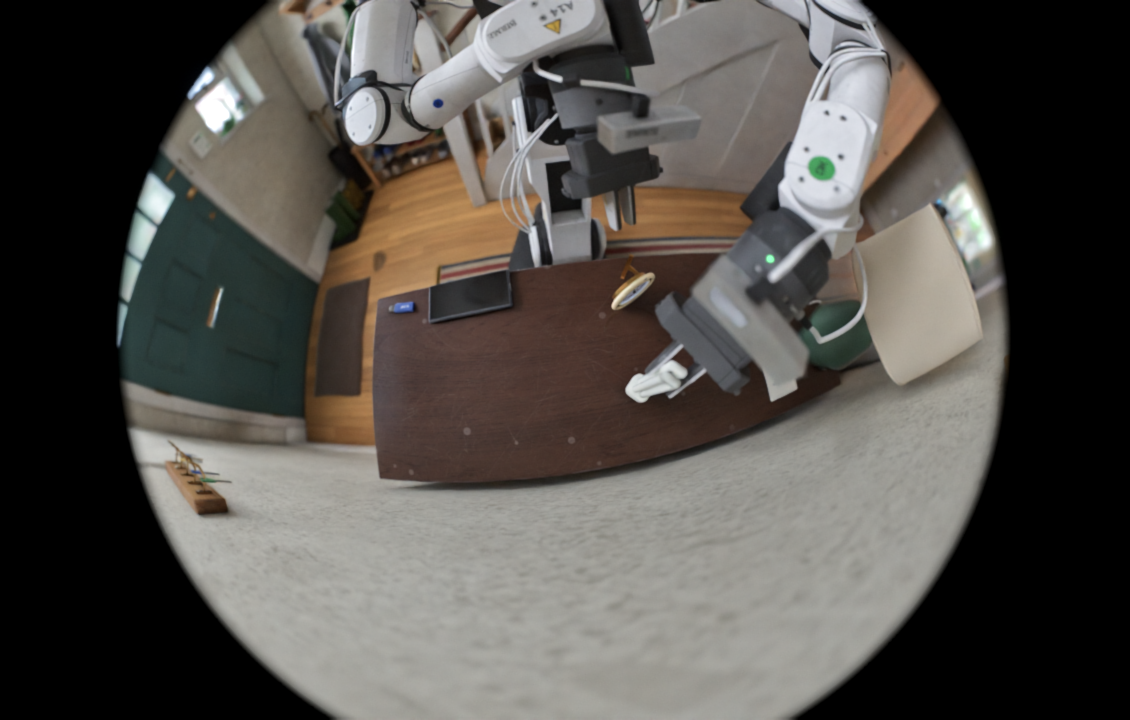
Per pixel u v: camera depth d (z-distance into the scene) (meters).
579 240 0.632
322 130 1.101
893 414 0.140
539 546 0.176
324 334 1.271
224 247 0.534
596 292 0.450
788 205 0.151
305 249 1.228
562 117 0.212
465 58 0.158
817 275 0.140
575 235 0.620
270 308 0.932
